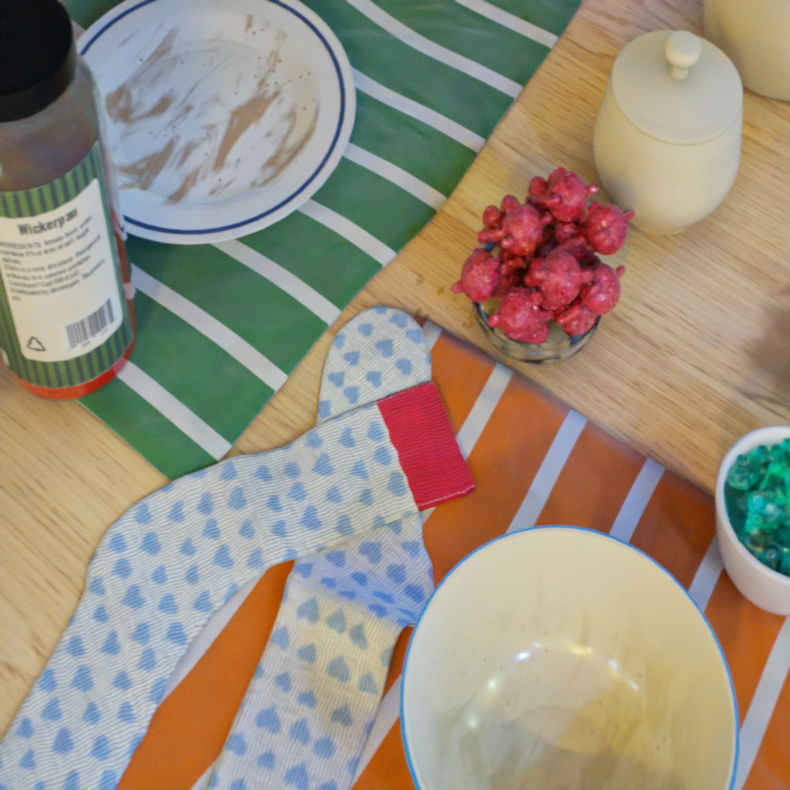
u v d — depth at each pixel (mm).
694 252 849
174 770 668
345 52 939
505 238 779
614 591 665
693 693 639
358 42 945
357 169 881
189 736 677
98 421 780
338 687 688
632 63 821
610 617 670
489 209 807
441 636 647
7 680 696
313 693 687
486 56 936
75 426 778
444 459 759
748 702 690
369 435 764
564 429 775
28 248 699
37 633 710
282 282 830
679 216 821
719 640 708
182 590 718
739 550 684
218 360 799
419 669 631
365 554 728
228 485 748
